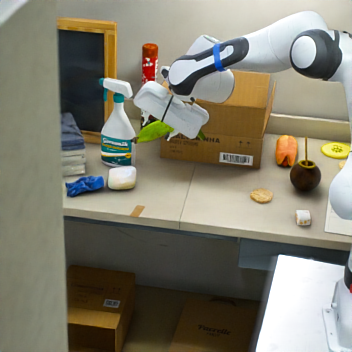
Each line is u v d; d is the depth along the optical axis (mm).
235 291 2954
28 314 443
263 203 2205
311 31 1648
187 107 2133
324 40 1630
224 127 2326
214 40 2025
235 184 2292
